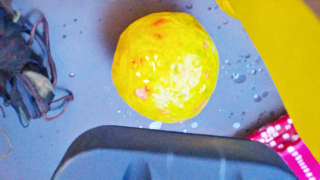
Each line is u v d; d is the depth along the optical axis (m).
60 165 0.141
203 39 0.361
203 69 0.357
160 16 0.364
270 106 0.432
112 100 0.406
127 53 0.358
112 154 0.140
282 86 0.087
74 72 0.393
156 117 0.366
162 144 0.148
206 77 0.358
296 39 0.085
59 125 0.406
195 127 0.426
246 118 0.432
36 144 0.408
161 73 0.350
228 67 0.413
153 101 0.356
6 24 0.353
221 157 0.141
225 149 0.151
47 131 0.406
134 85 0.356
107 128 0.159
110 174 0.141
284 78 0.087
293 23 0.087
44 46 0.375
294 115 0.083
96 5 0.378
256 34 0.095
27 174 0.416
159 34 0.354
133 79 0.355
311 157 0.429
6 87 0.388
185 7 0.390
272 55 0.091
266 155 0.149
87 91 0.400
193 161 0.140
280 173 0.141
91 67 0.394
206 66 0.358
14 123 0.399
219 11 0.396
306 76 0.083
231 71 0.415
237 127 0.433
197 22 0.370
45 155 0.413
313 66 0.083
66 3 0.374
